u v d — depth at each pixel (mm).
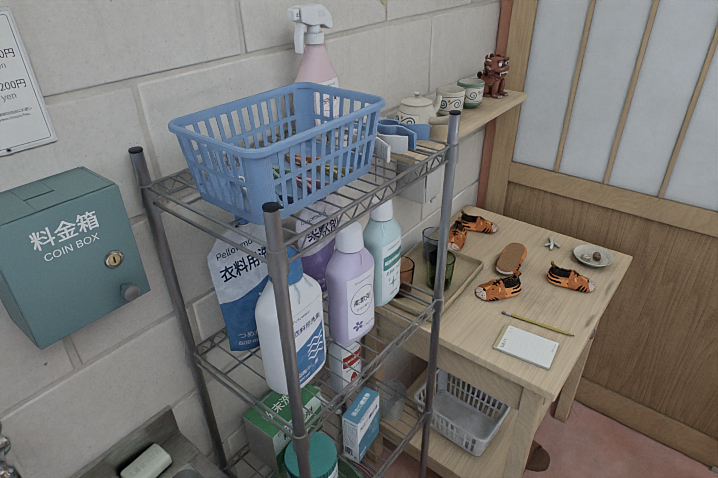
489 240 1524
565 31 1364
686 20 1184
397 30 1102
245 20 779
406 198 1312
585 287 1289
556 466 1657
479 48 1444
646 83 1293
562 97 1445
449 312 1236
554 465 1660
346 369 1187
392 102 1178
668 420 1661
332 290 836
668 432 1681
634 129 1359
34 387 699
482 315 1224
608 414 1809
